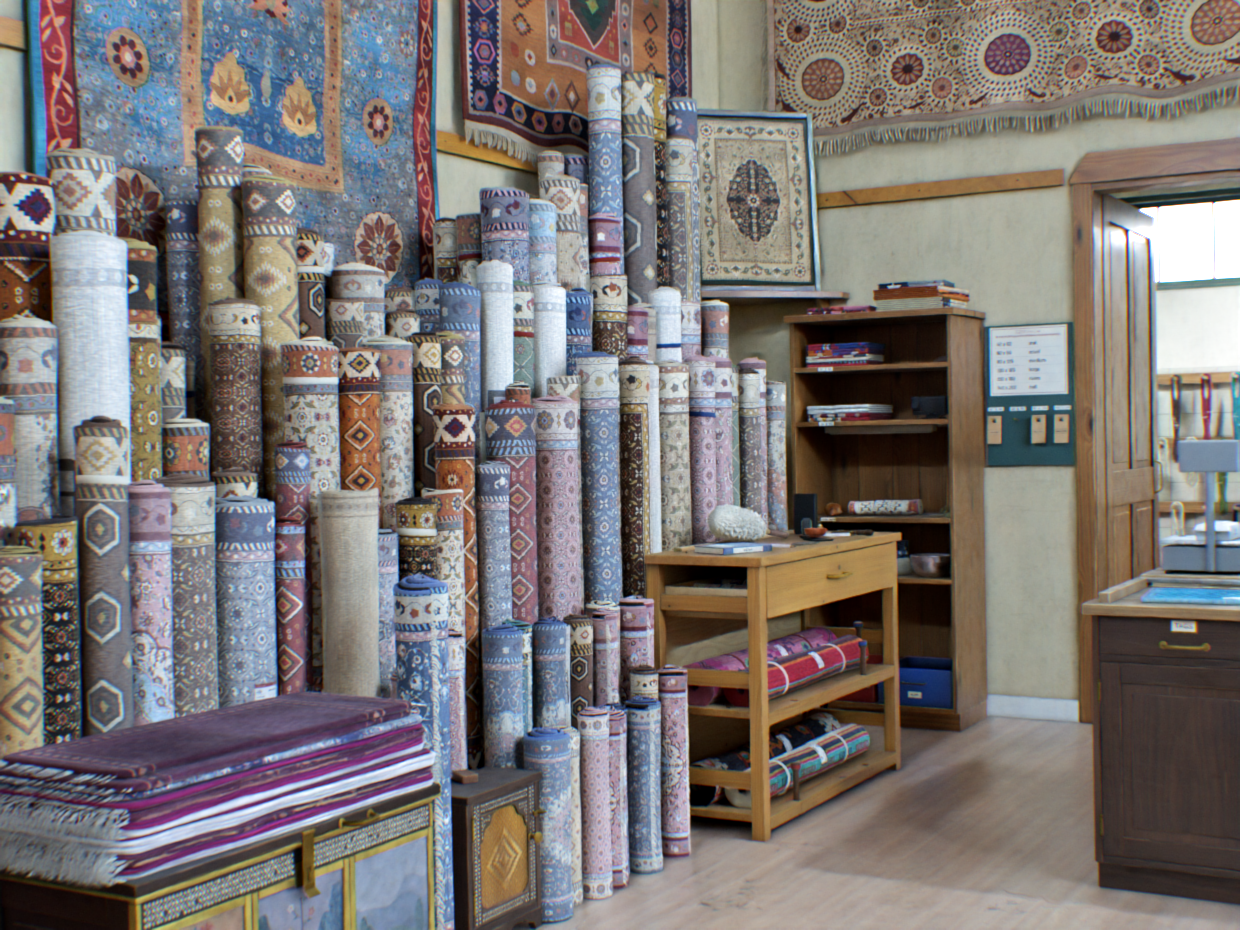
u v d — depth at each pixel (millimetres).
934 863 4779
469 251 5443
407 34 5551
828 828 5218
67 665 3454
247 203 4360
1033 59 6974
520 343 5072
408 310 4860
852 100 7394
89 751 3053
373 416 4387
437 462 4521
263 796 3101
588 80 6063
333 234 5246
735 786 5112
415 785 3497
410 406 4549
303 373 4216
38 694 3354
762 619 5057
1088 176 6896
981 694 7063
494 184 6125
